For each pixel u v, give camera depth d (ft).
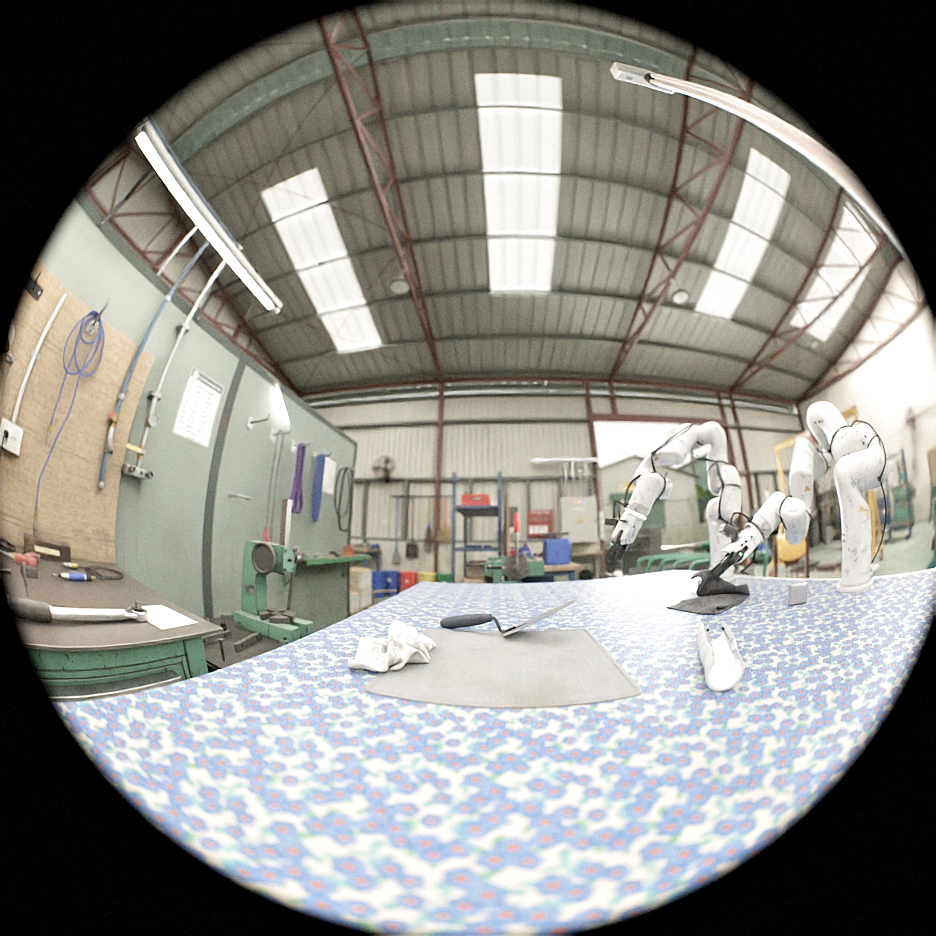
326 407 22.030
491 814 0.341
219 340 3.263
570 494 18.991
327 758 0.487
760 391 19.178
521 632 1.895
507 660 1.390
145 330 1.831
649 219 9.462
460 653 1.504
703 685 0.742
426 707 0.894
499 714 0.851
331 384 22.139
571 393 20.346
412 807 0.354
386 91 4.183
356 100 4.317
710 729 0.460
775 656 0.675
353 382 21.969
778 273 8.877
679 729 0.531
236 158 4.940
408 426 20.994
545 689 1.022
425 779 0.474
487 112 5.609
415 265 12.768
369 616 2.216
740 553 1.730
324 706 0.780
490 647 1.607
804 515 1.353
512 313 16.294
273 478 4.934
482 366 20.683
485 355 19.668
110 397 1.467
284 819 0.192
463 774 0.506
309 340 17.697
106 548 1.371
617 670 1.101
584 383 20.474
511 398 20.991
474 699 0.964
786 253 7.095
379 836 0.233
